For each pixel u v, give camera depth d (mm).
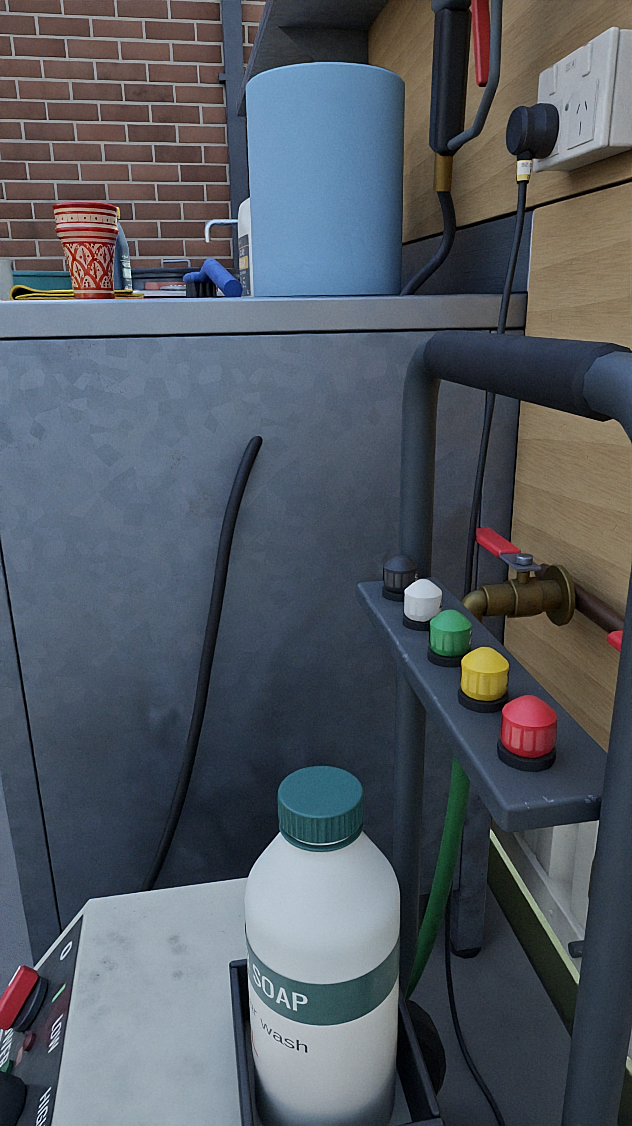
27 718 838
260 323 748
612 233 623
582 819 320
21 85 3525
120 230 1694
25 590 791
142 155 3702
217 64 3639
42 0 3438
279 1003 387
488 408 706
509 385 362
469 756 350
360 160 853
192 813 912
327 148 841
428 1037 782
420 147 1074
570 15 662
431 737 938
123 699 849
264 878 391
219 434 775
